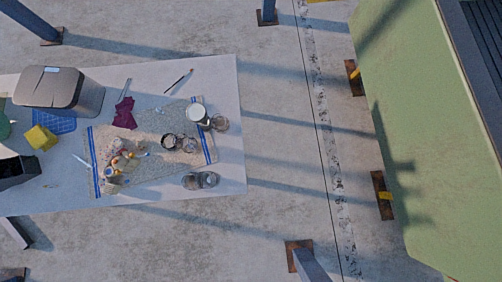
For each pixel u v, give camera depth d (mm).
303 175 1642
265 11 1880
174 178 913
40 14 2088
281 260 1496
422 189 985
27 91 845
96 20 2058
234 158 929
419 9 914
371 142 1696
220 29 2001
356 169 1645
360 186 1612
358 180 1624
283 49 1930
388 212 1556
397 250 1498
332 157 1672
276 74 1867
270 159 1679
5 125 926
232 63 1049
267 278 1470
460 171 804
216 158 927
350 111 1766
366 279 1457
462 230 821
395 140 1129
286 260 1495
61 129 978
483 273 758
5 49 1993
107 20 2056
